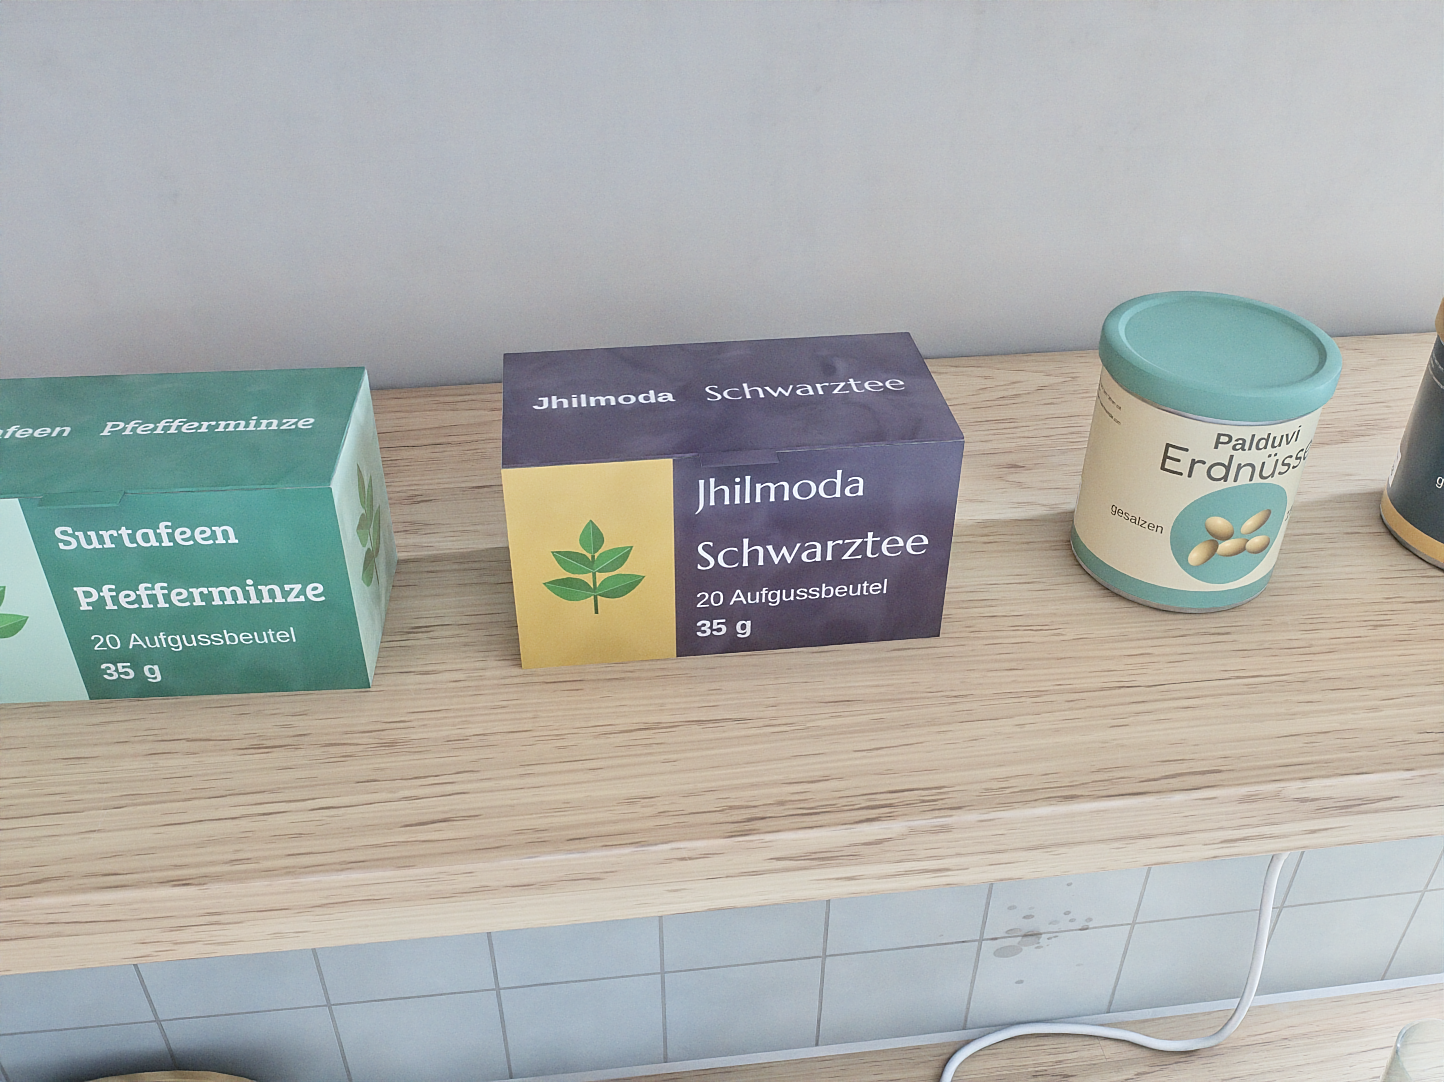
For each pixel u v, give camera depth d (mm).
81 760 387
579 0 492
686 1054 865
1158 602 443
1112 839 384
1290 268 595
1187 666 423
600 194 536
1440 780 388
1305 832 393
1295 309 607
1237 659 426
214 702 408
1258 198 573
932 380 419
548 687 415
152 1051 798
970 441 535
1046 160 551
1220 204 572
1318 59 540
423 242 539
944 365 587
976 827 373
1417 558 471
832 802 376
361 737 396
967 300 584
